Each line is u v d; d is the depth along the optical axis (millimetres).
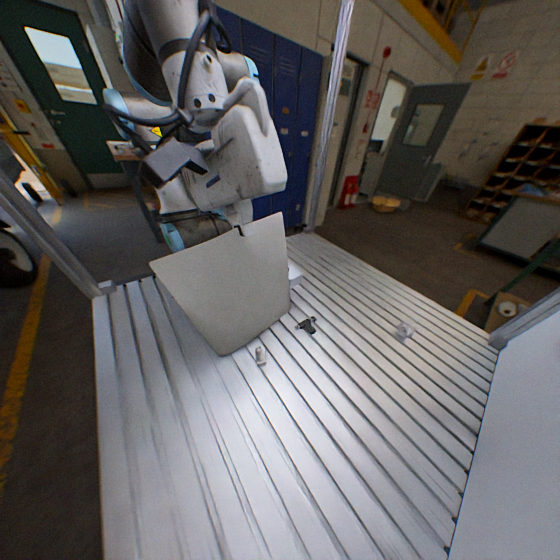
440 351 488
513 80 3598
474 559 218
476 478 291
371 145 5769
